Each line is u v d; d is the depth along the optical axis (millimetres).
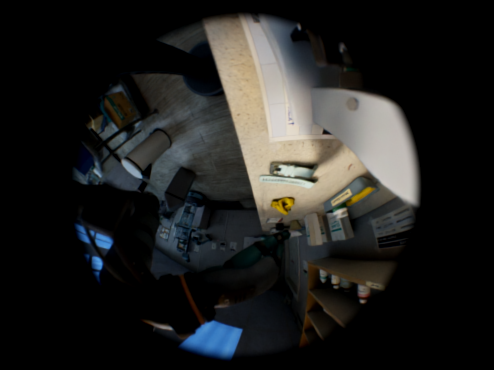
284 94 71
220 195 2324
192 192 2185
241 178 1650
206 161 1336
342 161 132
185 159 1299
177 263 2017
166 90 415
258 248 95
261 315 561
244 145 145
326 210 286
